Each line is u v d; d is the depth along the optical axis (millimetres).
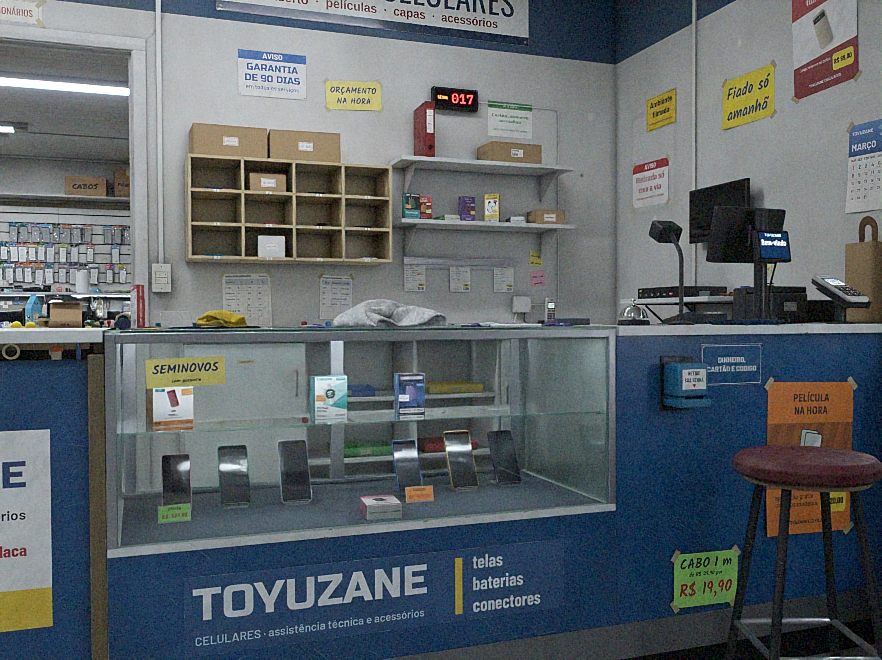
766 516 2286
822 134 3031
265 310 3737
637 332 2121
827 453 1894
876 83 2807
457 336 1967
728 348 2229
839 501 2371
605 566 2116
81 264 8966
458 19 4025
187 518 1954
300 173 3772
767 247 2415
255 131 3499
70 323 5887
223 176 3658
